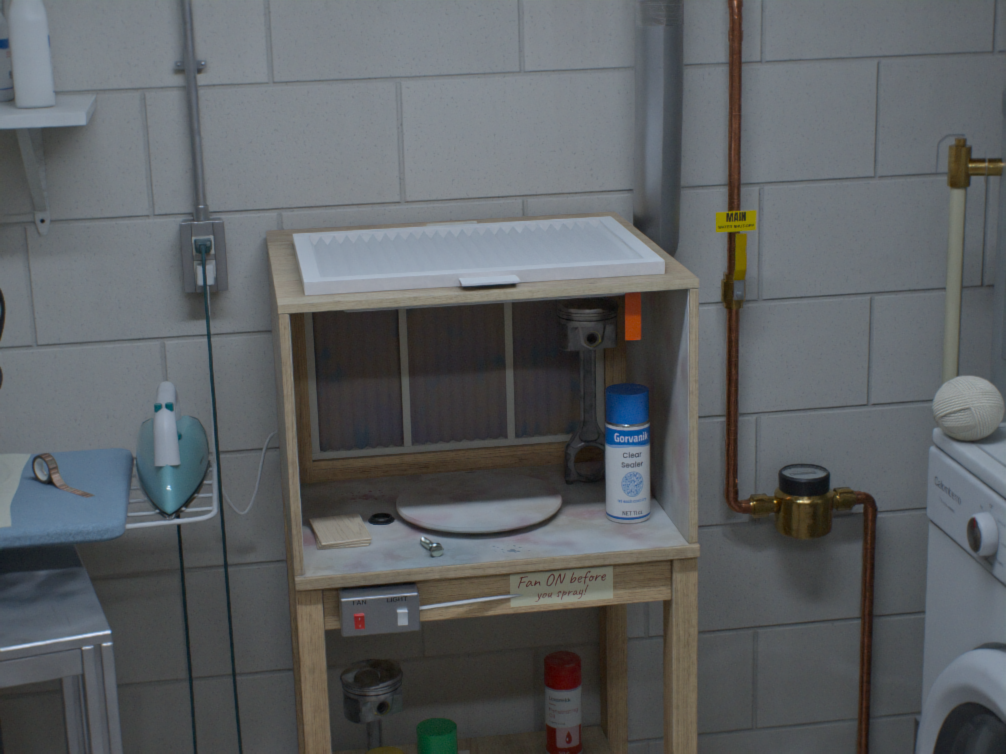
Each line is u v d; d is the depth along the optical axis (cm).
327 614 250.6
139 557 300.4
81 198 283.1
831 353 310.4
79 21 275.9
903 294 309.6
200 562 302.3
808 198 302.3
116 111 280.4
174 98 281.2
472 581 252.8
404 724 316.3
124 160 282.6
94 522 247.8
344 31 282.7
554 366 288.8
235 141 284.6
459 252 261.6
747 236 302.3
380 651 311.9
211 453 297.6
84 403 291.9
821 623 324.1
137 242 286.3
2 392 289.3
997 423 238.1
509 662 316.3
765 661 324.4
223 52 280.5
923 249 308.0
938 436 244.6
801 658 325.4
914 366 313.6
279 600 306.4
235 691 295.1
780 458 314.2
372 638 311.0
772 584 320.5
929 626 253.1
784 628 323.2
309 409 282.5
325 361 283.9
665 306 259.6
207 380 294.2
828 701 328.6
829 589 322.5
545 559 251.7
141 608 302.8
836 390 312.4
